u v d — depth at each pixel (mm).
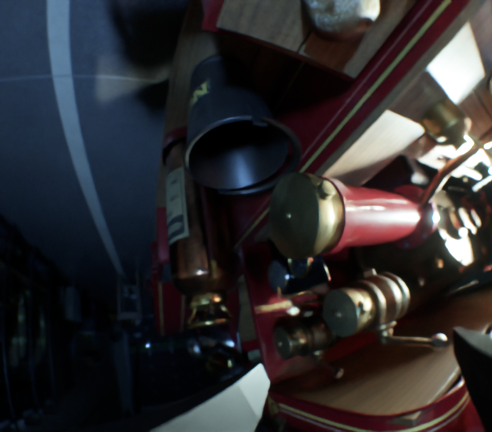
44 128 1029
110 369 7615
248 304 1141
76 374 3977
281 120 653
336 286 857
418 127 384
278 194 472
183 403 51
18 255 1914
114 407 6637
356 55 308
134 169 1563
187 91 622
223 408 54
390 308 402
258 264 775
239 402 59
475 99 316
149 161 1530
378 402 308
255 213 815
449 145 336
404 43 290
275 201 483
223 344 2002
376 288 413
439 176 497
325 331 596
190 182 654
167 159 736
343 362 653
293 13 241
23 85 757
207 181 548
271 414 543
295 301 761
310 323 615
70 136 1148
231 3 220
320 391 456
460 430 194
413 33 269
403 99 315
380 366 494
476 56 225
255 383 68
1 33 473
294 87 588
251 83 498
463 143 305
